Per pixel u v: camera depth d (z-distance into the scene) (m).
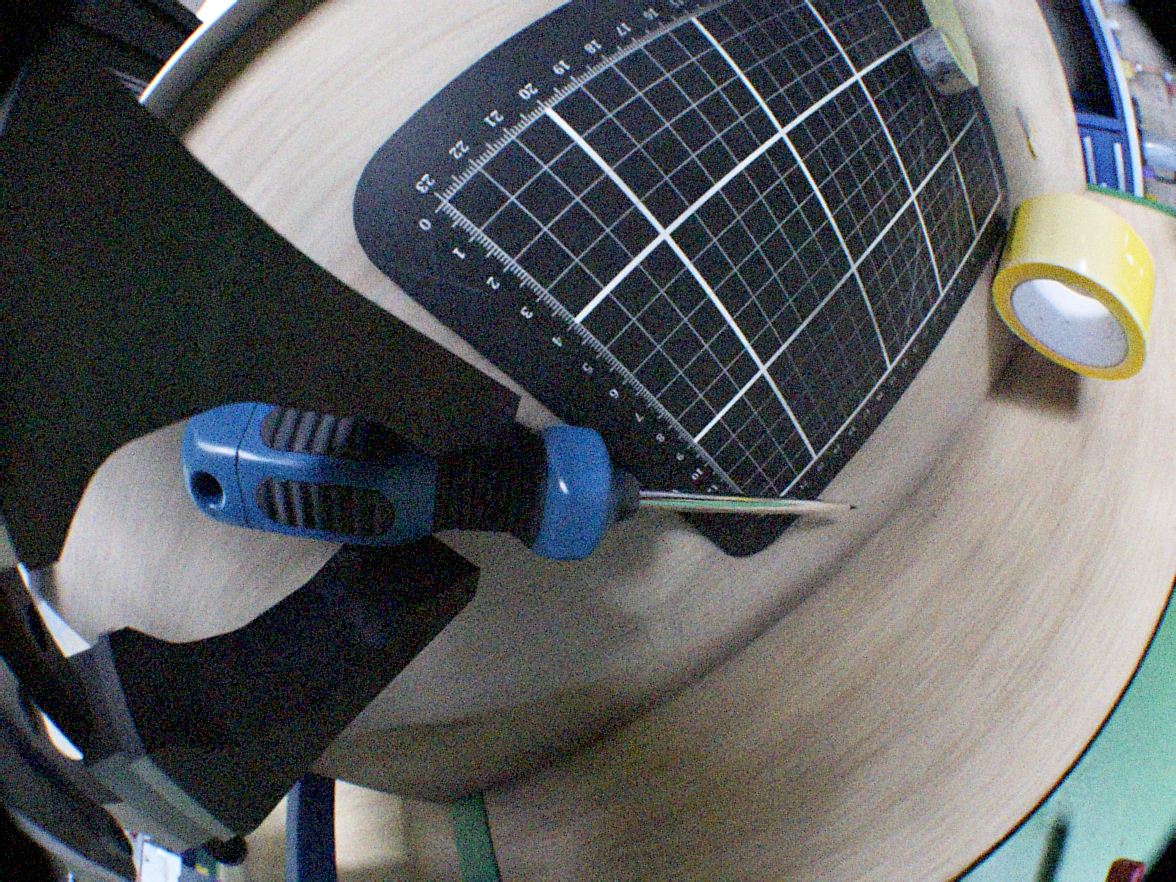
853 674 0.152
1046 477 0.129
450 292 0.077
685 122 0.071
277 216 0.058
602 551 0.127
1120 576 0.067
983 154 0.094
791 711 0.159
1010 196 0.115
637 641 0.159
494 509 0.078
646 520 0.127
